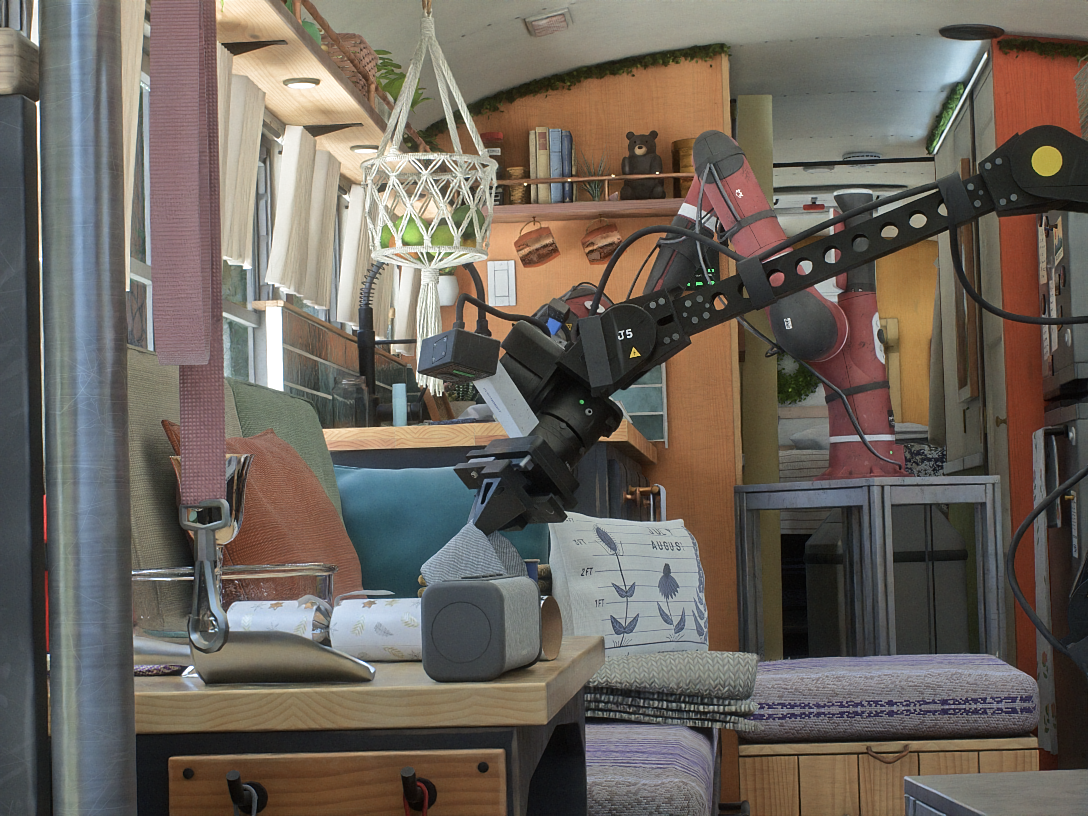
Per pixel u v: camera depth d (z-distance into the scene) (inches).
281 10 141.59
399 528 167.49
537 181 232.66
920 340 400.46
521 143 239.55
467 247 174.79
